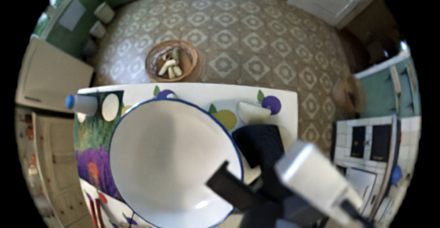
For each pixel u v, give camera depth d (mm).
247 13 1126
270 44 1091
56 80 429
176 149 263
